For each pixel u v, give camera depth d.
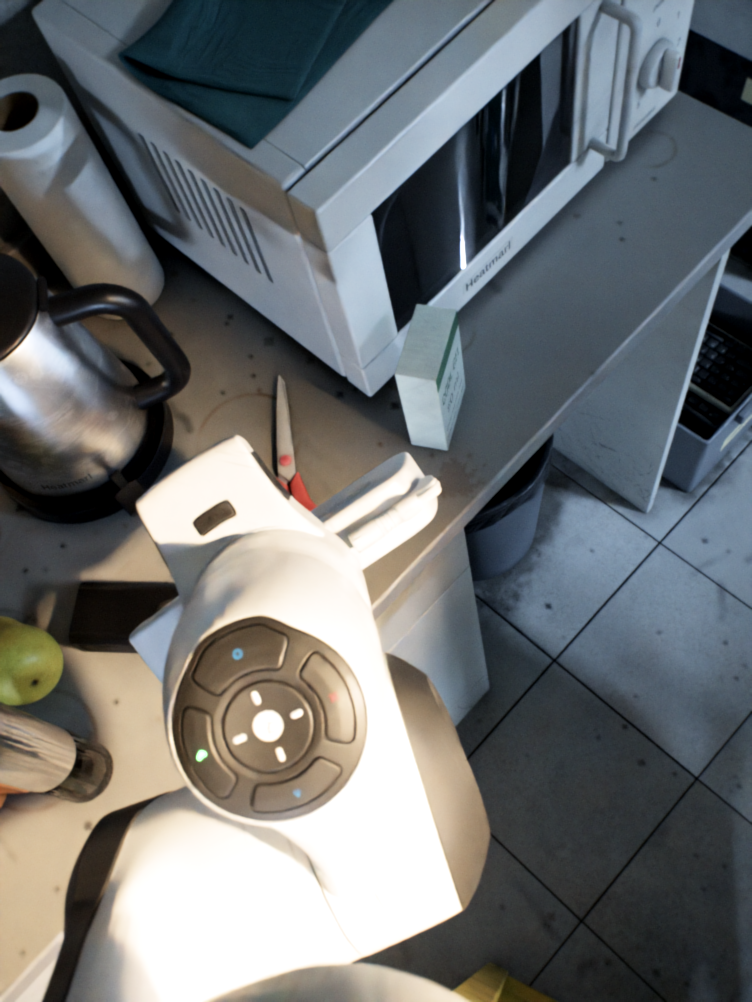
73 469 0.817
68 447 0.794
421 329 0.764
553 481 1.807
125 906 0.359
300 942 0.372
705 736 1.582
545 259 0.920
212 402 0.909
